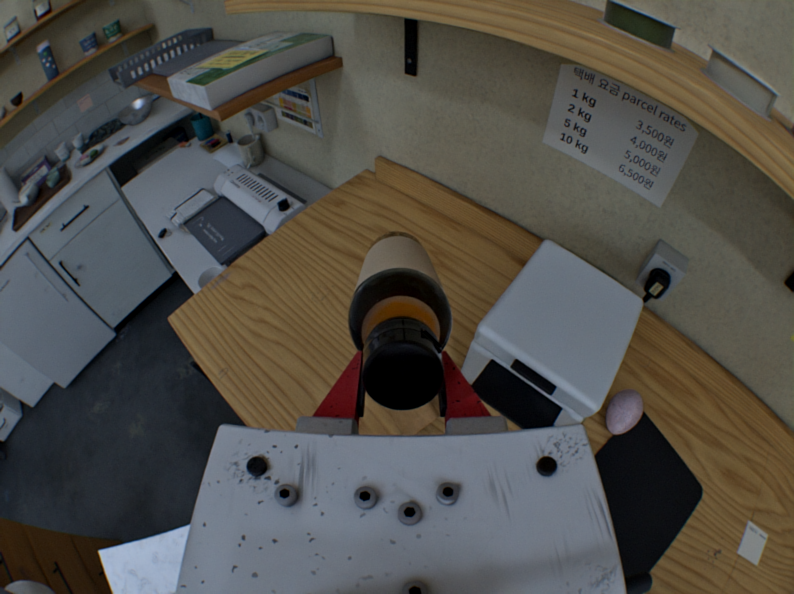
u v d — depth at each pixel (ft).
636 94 1.107
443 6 0.664
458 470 0.291
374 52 1.912
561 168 1.664
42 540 1.608
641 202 1.439
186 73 1.779
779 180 0.371
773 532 0.920
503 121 1.714
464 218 2.334
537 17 0.552
